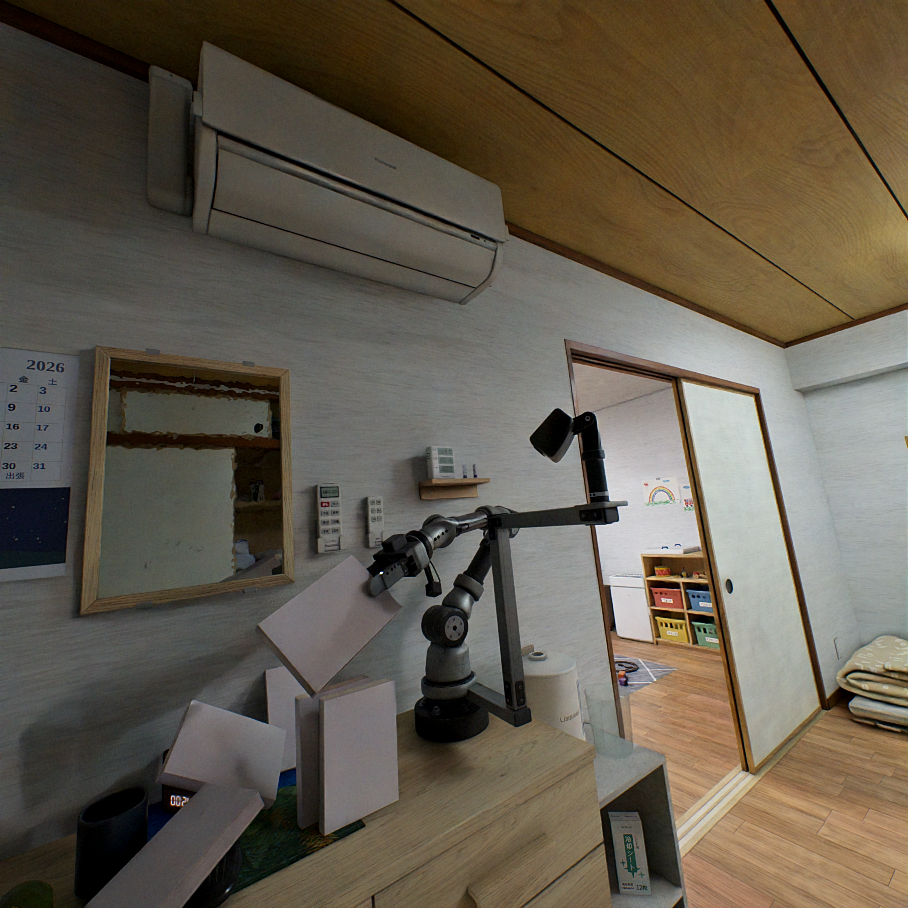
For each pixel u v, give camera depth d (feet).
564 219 5.533
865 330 9.631
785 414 10.044
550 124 4.166
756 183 5.201
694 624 12.181
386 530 3.792
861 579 10.046
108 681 2.584
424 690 3.159
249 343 3.429
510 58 3.535
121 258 3.040
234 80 2.940
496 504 4.561
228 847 1.848
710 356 8.306
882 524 9.778
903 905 4.325
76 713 2.482
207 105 2.805
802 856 5.013
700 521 7.280
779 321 9.434
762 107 4.188
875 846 5.061
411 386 4.232
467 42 3.388
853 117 4.394
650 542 14.361
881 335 9.414
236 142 2.927
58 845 2.261
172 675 2.761
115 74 3.246
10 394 2.568
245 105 2.951
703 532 7.255
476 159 4.493
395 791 2.381
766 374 9.836
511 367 5.092
